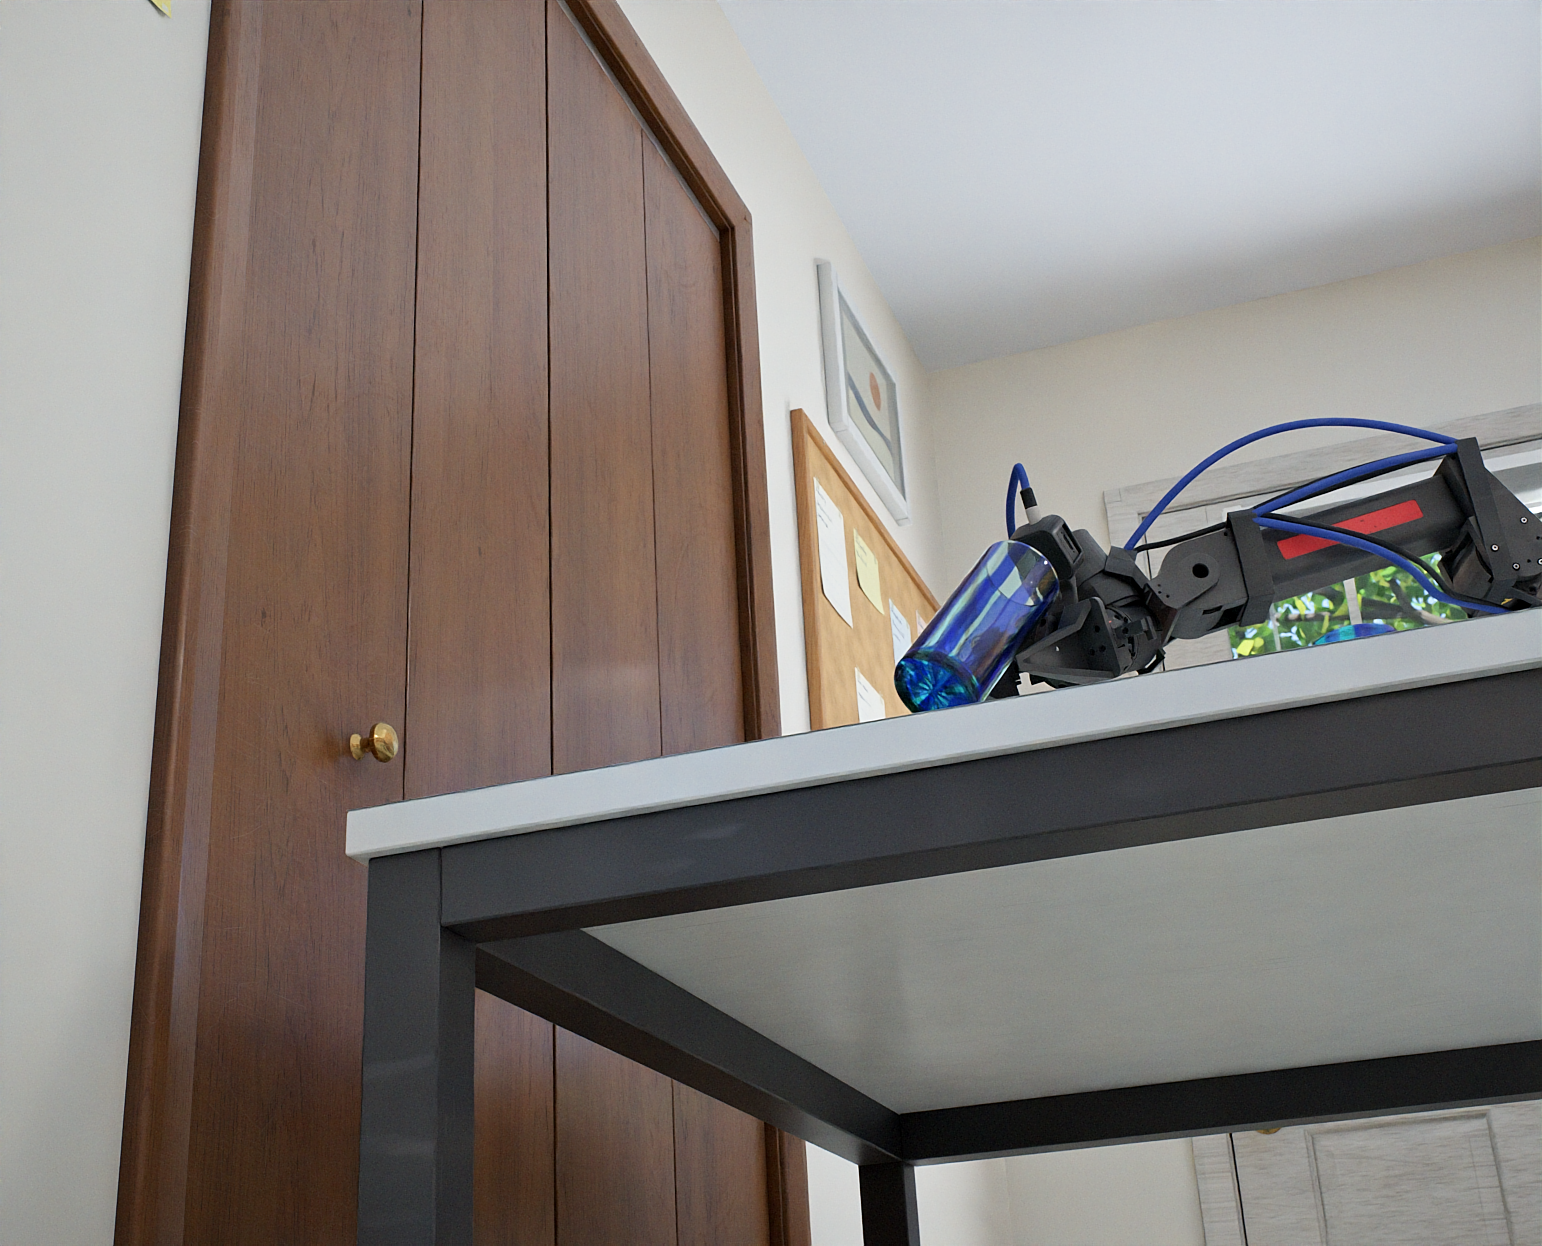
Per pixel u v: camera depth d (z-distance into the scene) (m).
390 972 1.172
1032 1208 3.316
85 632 1.243
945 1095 2.019
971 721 1.104
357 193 1.743
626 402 2.303
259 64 1.617
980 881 1.327
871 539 3.223
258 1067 1.356
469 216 1.968
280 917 1.416
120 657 1.273
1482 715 1.027
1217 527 1.603
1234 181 3.456
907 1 2.996
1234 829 1.089
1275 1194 3.198
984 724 1.101
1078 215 3.522
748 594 2.573
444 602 1.758
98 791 1.227
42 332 1.258
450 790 1.702
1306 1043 1.881
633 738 2.130
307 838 1.469
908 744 1.111
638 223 2.465
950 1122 2.077
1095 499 3.761
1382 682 1.039
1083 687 1.091
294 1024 1.408
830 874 1.123
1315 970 1.613
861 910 1.375
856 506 3.167
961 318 3.808
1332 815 1.076
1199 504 3.685
